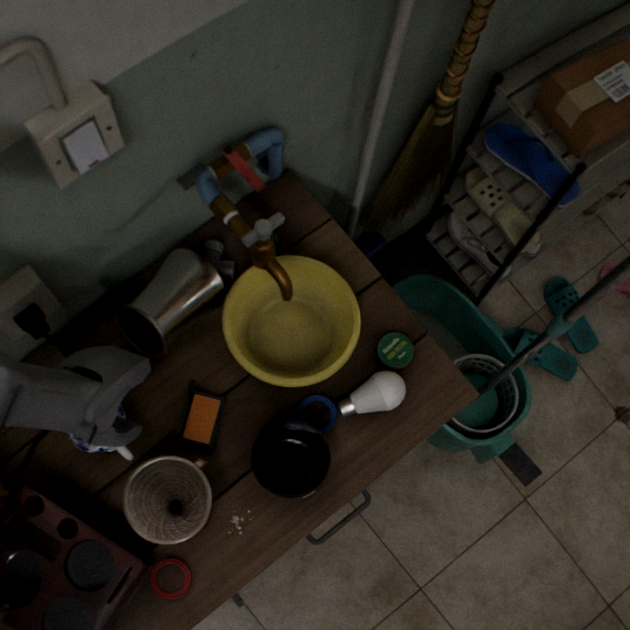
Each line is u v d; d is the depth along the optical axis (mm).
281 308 1033
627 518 1937
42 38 523
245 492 1008
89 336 1007
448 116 1155
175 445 1005
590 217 1934
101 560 912
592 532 1924
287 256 966
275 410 1022
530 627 1885
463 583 1879
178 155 833
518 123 1469
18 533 935
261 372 948
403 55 973
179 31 632
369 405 995
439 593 1870
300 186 1057
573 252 1996
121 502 991
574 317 1128
